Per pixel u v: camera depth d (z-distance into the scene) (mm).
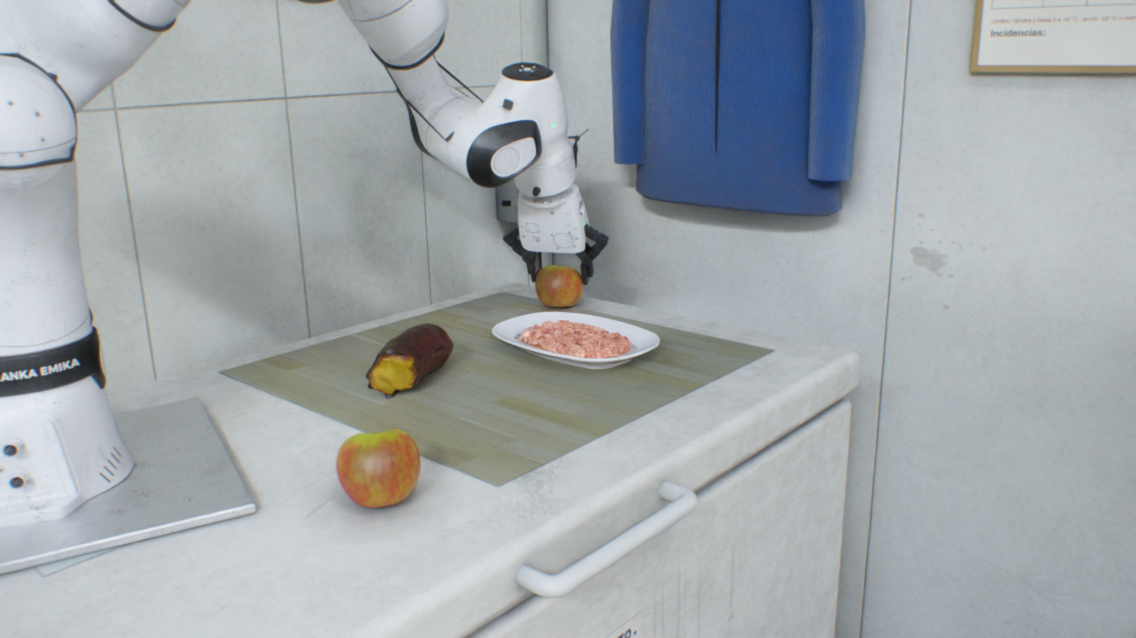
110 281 1203
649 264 1694
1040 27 1171
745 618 1108
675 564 961
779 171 1376
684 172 1484
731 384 1109
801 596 1225
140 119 1197
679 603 981
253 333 1376
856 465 1502
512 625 777
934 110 1295
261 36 1303
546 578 744
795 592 1208
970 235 1300
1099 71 1138
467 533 777
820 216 1447
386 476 795
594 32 1659
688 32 1417
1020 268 1265
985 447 1353
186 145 1249
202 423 997
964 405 1361
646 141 1534
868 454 1484
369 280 1521
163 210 1241
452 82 1581
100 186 1173
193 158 1260
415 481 822
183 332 1292
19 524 783
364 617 663
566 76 1725
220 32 1257
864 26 1268
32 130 691
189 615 668
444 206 1615
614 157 1569
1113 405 1224
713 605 1041
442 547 756
